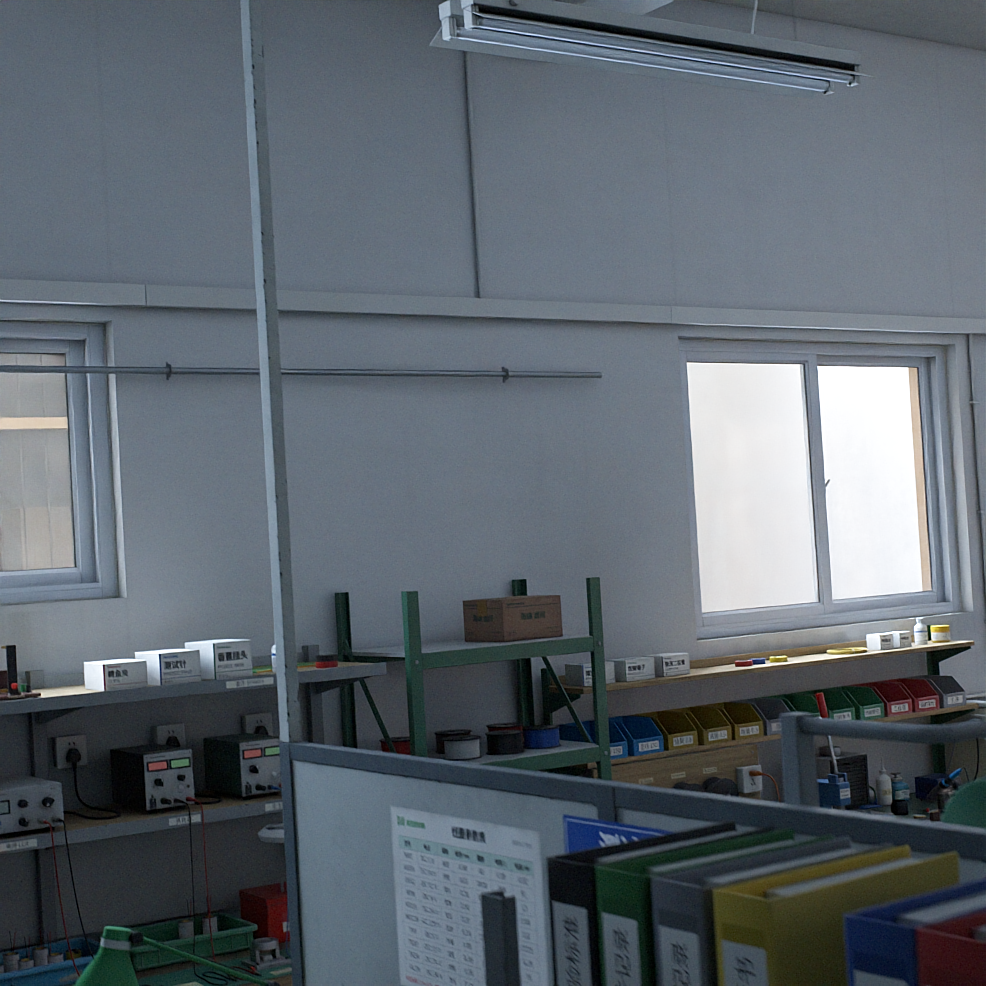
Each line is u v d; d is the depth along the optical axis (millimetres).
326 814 3052
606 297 6012
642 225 6126
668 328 6168
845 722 2156
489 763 5088
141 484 4982
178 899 4927
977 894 1622
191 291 5064
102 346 5001
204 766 4997
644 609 6029
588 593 5350
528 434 5785
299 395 5295
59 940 4764
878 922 1484
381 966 2912
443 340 5611
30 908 4680
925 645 6548
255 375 5213
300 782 3128
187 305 5054
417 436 5532
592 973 1817
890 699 6500
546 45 4062
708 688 6177
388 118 5539
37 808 4334
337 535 5343
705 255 6290
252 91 3195
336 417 5365
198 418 5097
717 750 5828
